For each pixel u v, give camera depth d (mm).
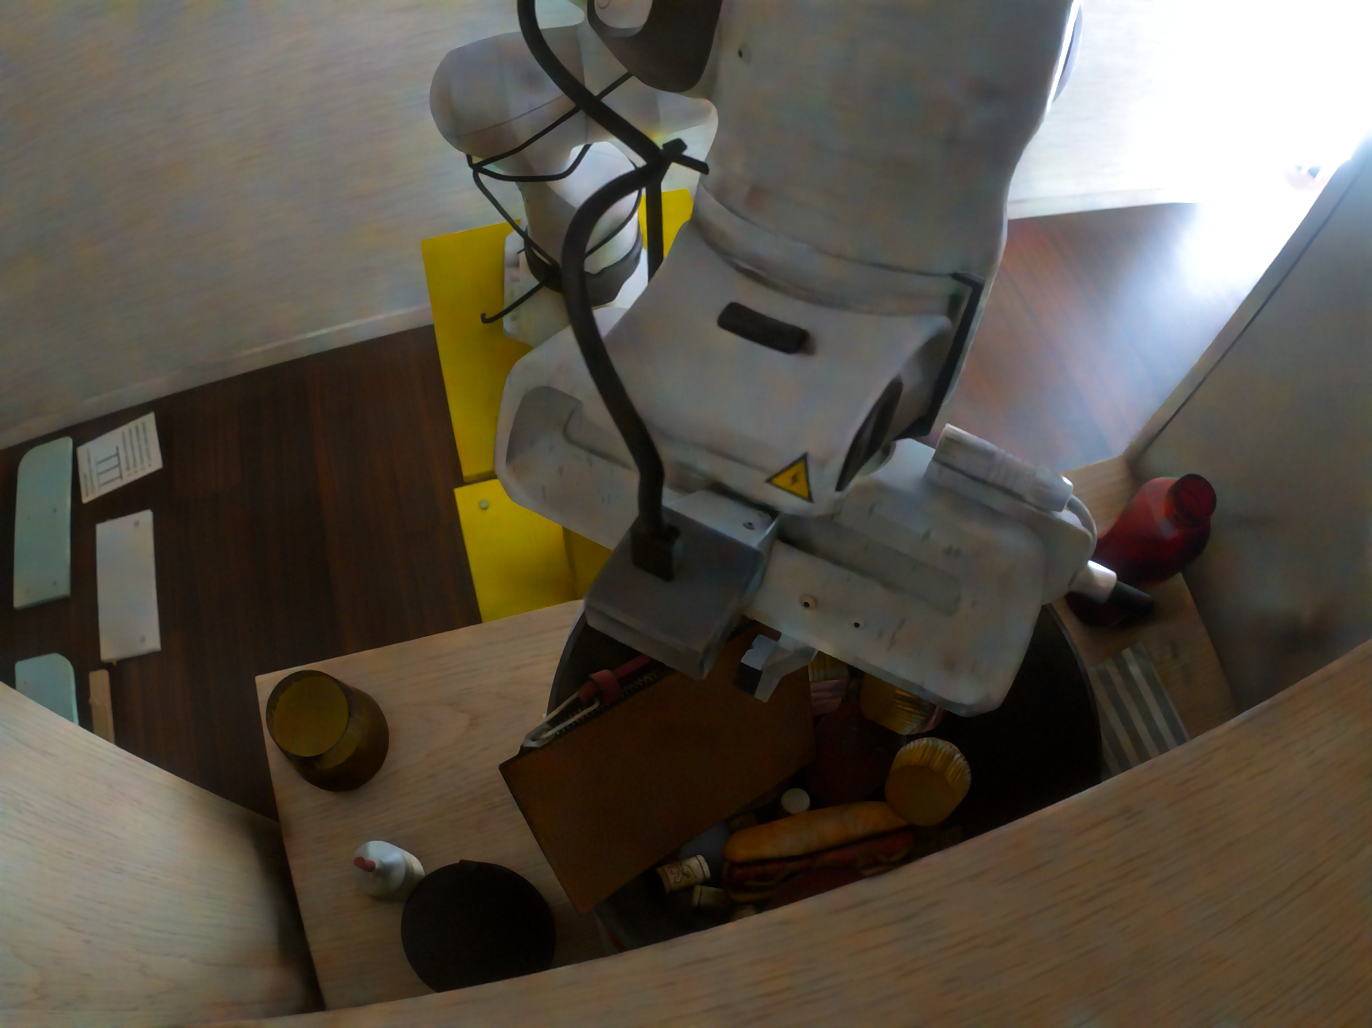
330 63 1310
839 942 226
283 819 690
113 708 1534
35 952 311
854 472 228
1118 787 247
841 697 763
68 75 1103
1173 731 759
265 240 1595
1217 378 738
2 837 323
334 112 1401
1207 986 218
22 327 1506
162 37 1132
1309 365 619
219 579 1671
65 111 1157
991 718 645
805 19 196
